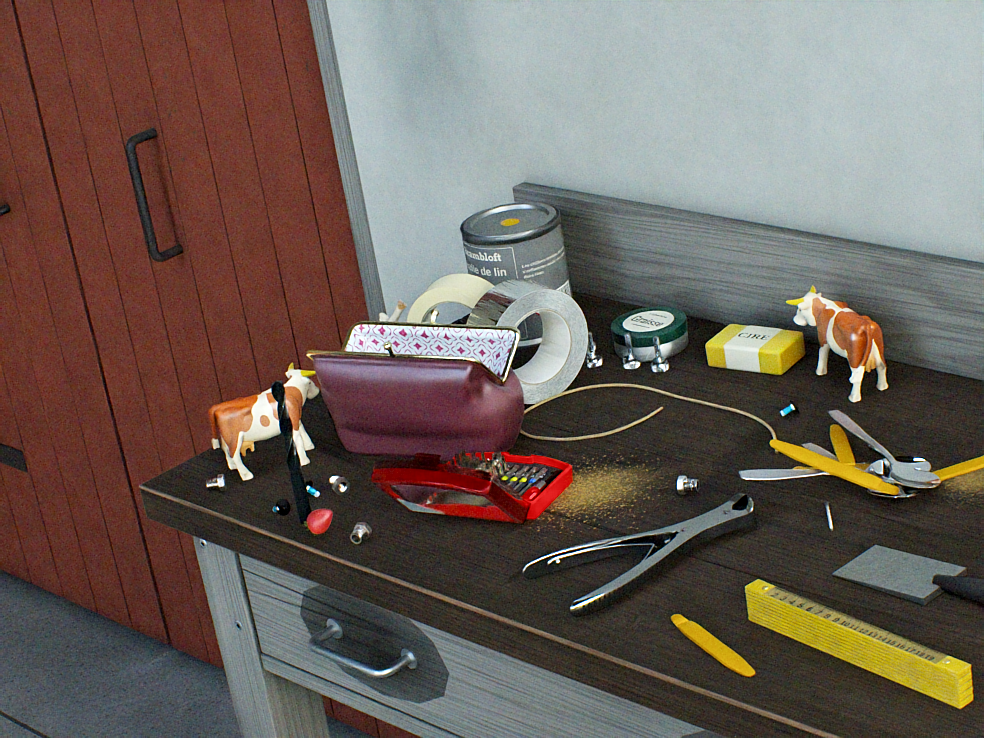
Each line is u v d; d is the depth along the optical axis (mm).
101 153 3416
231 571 2369
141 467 3697
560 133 2614
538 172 2667
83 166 3468
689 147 2475
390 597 2114
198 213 3288
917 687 1782
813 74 2307
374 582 2123
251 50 3044
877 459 2159
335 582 2173
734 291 2481
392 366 2276
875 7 2216
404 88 2783
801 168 2369
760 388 2349
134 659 3869
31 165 3580
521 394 2292
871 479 2087
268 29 2999
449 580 2079
